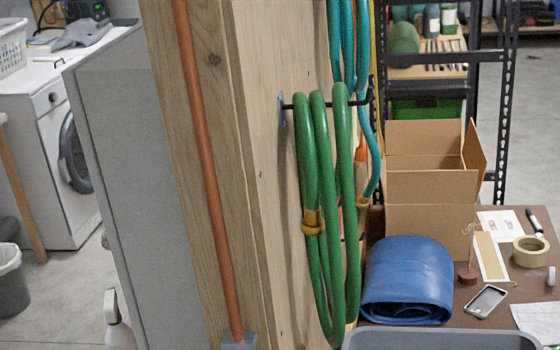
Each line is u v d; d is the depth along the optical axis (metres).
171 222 0.860
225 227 0.769
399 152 2.031
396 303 1.624
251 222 0.762
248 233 0.770
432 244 1.676
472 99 2.939
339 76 1.293
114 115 0.789
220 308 0.835
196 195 0.751
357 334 1.361
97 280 3.382
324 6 1.294
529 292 1.681
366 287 1.611
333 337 0.949
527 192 3.925
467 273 1.733
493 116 5.067
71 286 3.349
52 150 3.377
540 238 1.820
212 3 0.635
